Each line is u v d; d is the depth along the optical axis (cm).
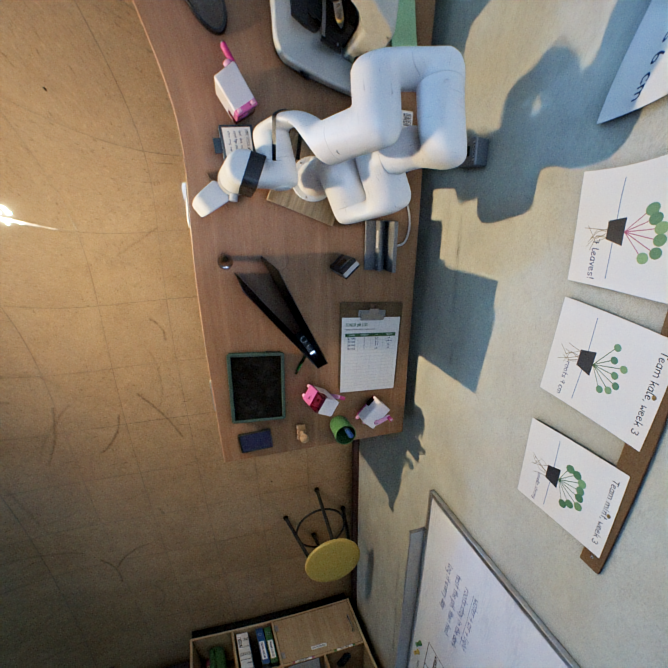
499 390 108.7
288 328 126.5
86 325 164.9
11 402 167.3
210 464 219.5
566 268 81.8
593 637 86.8
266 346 126.4
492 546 122.6
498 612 121.5
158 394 191.8
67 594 219.7
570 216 78.0
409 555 167.2
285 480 243.8
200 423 206.9
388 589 227.6
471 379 120.3
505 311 101.9
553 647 97.5
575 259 77.5
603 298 74.6
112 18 136.9
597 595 84.9
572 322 81.1
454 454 136.2
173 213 159.8
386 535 217.0
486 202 101.9
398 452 183.5
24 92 136.8
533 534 103.9
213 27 88.2
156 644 263.7
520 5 84.1
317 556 220.0
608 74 67.6
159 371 187.2
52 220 146.5
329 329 131.9
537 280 90.1
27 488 185.5
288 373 133.3
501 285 101.9
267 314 95.7
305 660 256.2
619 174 64.9
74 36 136.1
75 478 192.0
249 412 132.7
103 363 174.8
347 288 128.1
